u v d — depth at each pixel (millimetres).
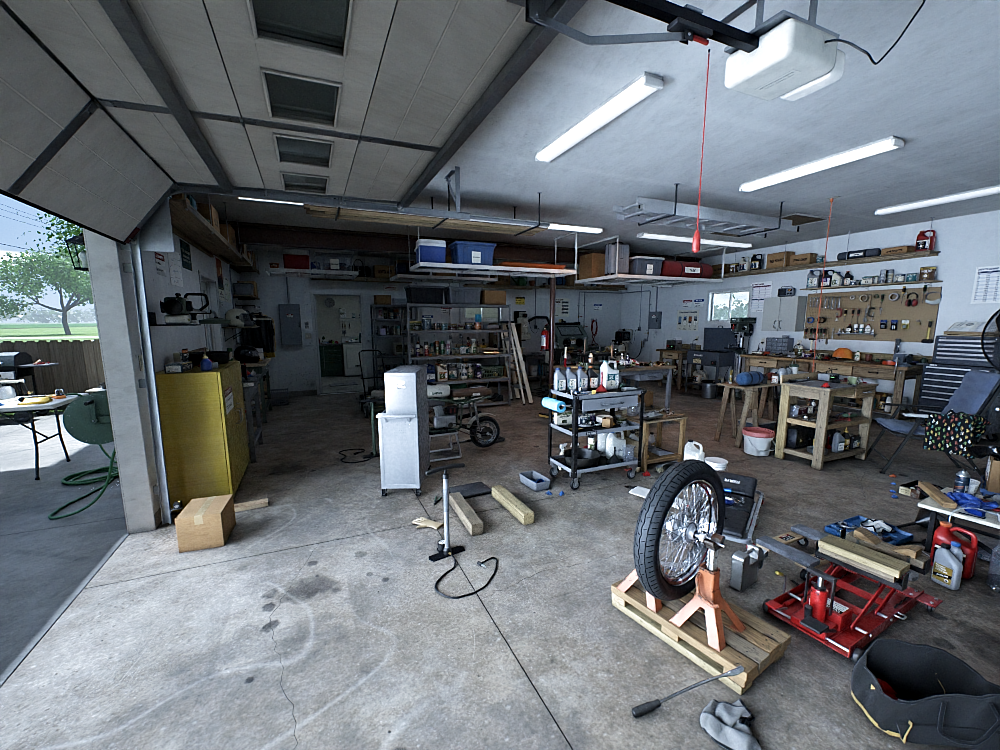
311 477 4178
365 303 8982
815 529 3116
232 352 6162
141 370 3076
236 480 3752
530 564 2678
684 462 1975
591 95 2550
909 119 2865
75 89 1678
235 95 1802
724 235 6717
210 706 1696
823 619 2047
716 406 7569
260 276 8143
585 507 3492
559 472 4299
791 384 4532
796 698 1725
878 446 5154
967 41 2063
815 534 2783
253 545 2913
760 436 4734
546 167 3746
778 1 1801
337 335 12149
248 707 1691
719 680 1812
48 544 2933
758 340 8161
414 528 3146
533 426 6171
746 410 5080
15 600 2344
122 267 2894
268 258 8155
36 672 1862
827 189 4398
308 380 8744
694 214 4402
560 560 2722
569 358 8284
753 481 3496
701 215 4444
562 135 3049
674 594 1963
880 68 2283
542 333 7940
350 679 1822
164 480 3143
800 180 4112
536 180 4093
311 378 8762
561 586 2455
